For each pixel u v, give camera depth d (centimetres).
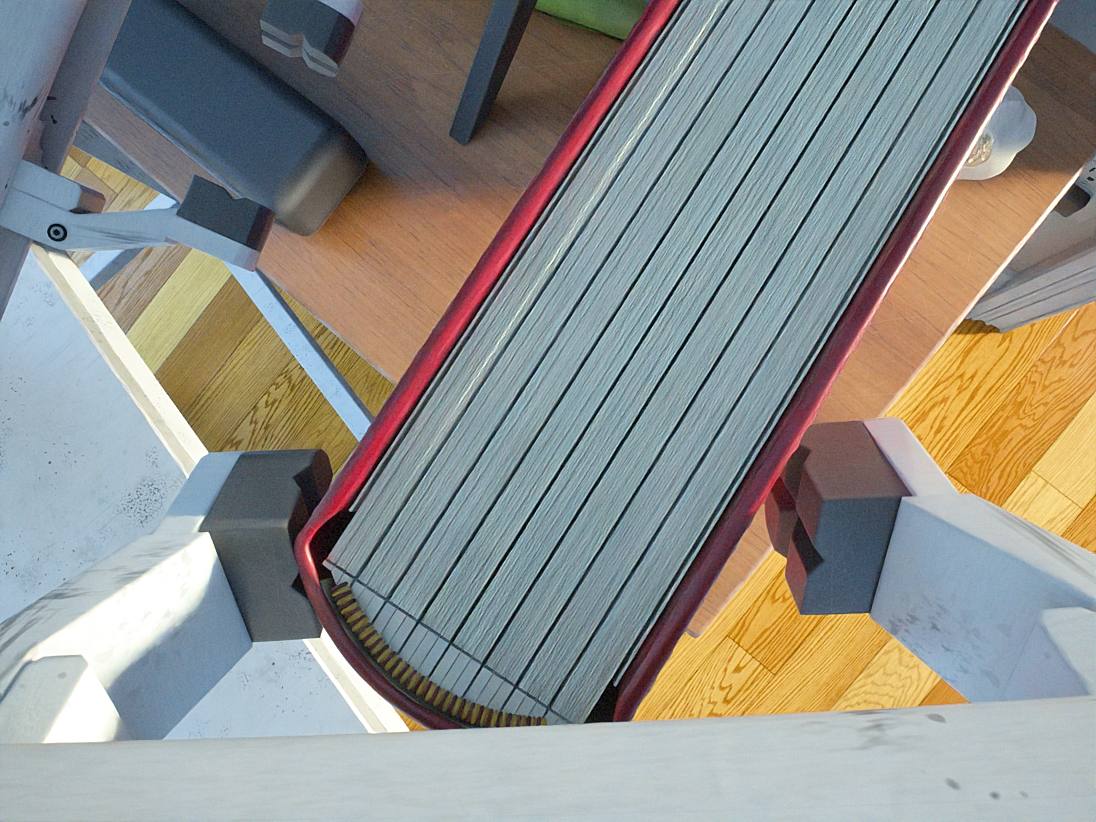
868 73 8.6
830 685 99.7
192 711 45.0
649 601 8.0
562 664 8.0
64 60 16.0
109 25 16.2
